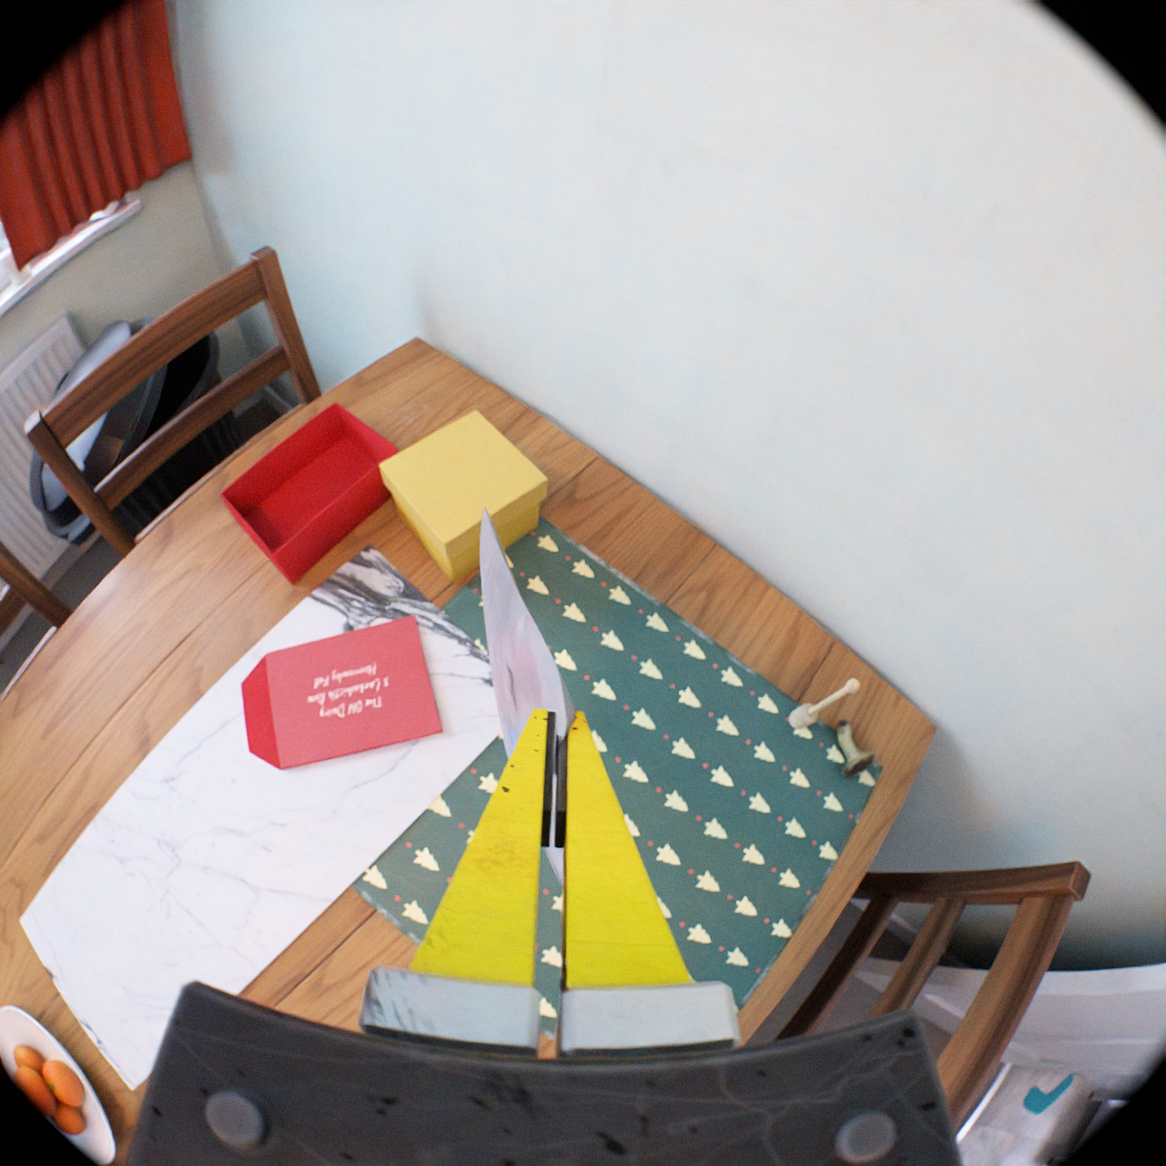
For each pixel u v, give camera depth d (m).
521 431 0.644
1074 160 0.131
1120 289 0.165
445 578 0.546
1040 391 0.261
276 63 0.431
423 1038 0.051
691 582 0.575
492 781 0.462
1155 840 0.329
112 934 0.317
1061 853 0.485
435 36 0.321
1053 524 0.311
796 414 0.439
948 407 0.329
